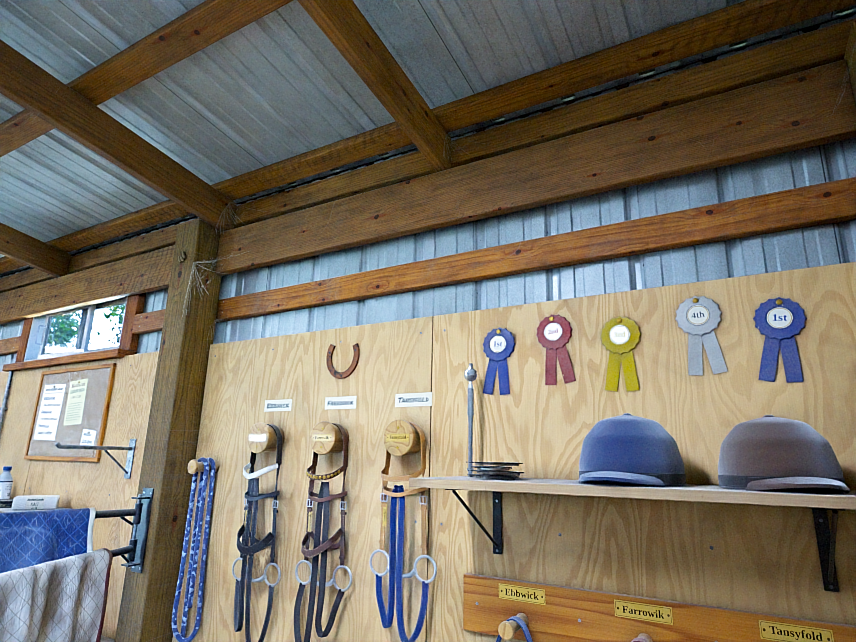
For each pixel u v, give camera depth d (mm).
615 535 1251
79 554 1616
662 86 1466
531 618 1284
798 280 1186
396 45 1529
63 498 2407
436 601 1431
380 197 1840
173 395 1991
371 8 1428
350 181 1985
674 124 1386
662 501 1219
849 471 1067
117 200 2444
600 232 1459
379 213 1826
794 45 1320
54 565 1490
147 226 2563
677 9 1349
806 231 1253
